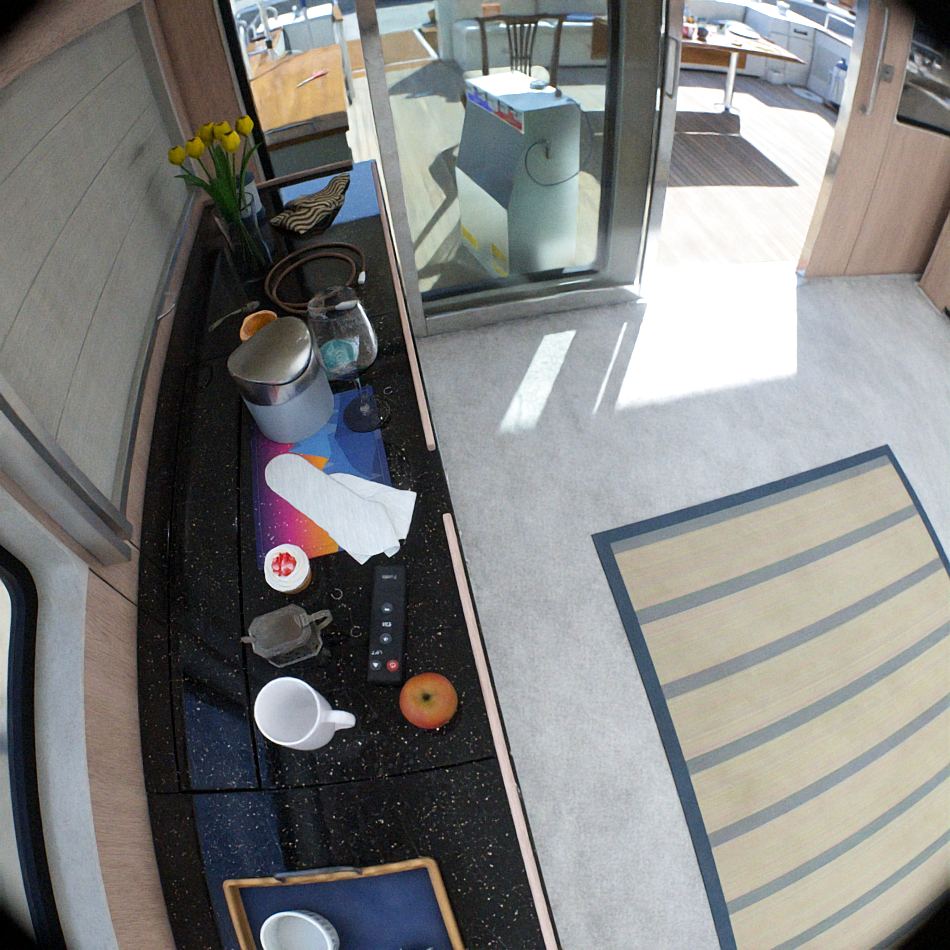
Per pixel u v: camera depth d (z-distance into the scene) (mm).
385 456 911
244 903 544
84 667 604
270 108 1892
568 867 1237
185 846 591
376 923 535
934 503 1696
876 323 2224
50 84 562
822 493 1766
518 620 1637
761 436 1917
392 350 1040
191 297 1200
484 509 1841
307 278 1185
